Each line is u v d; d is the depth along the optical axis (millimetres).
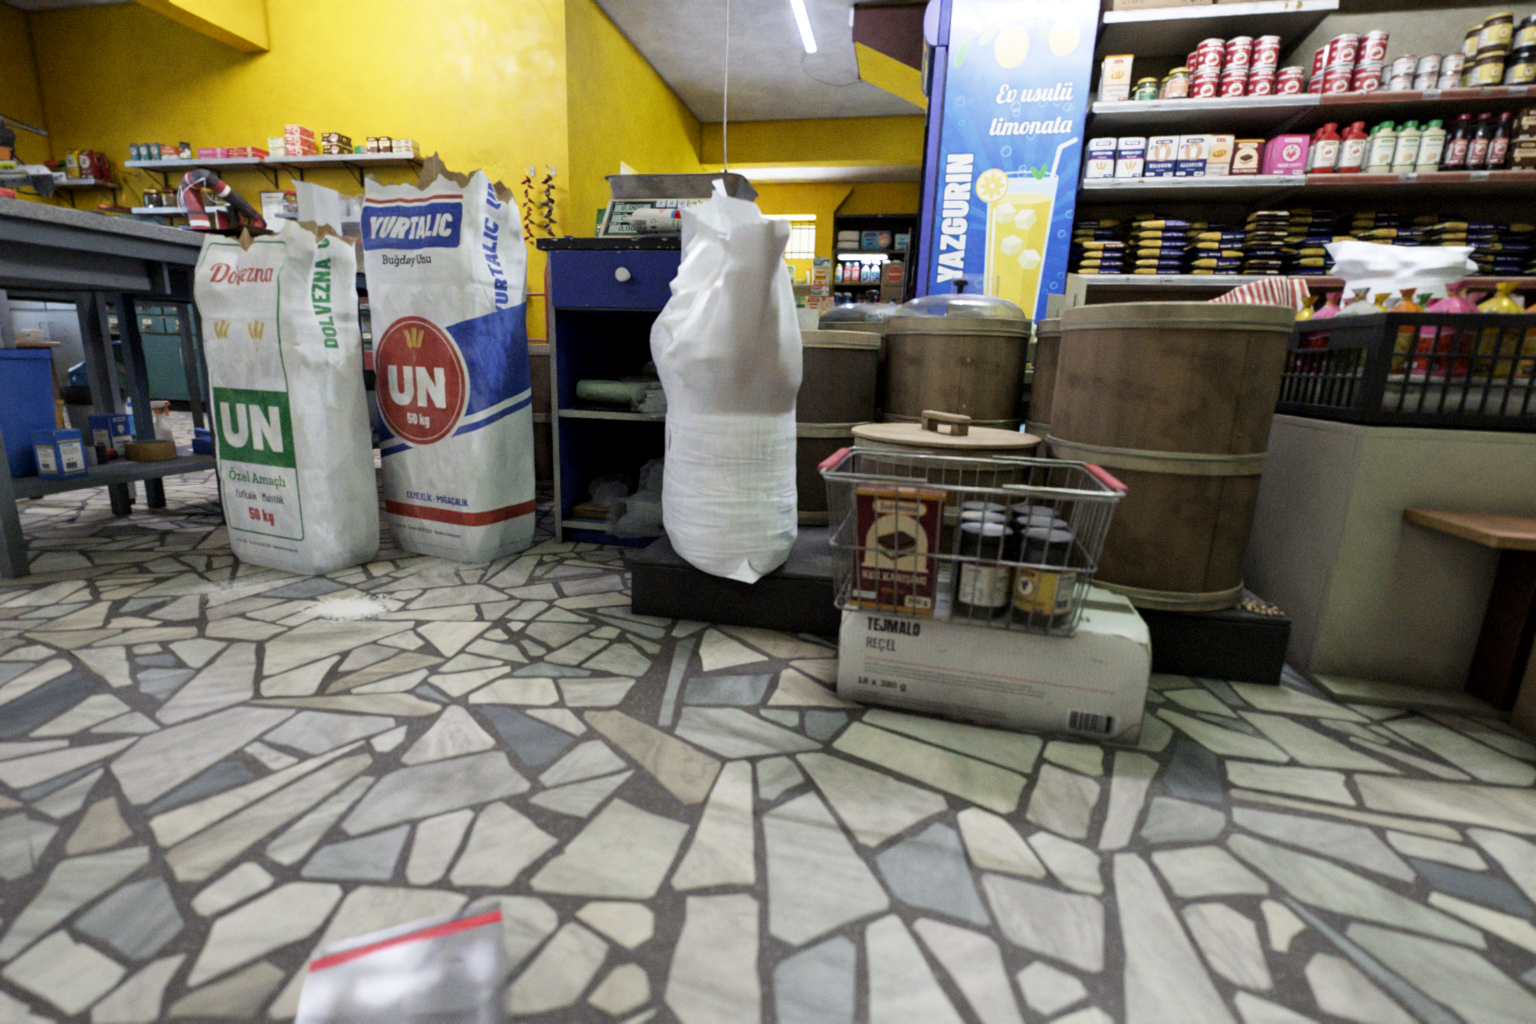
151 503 2226
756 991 598
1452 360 1102
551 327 1835
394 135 4960
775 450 1292
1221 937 671
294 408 1535
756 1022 571
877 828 812
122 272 1765
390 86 4892
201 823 785
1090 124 3152
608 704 1078
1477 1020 592
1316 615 1228
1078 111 3023
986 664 1038
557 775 894
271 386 1543
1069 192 3095
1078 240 3324
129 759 899
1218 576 1195
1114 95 3024
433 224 1619
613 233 1935
